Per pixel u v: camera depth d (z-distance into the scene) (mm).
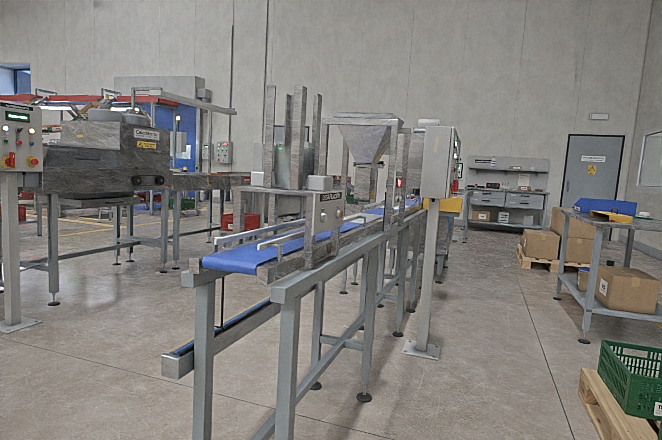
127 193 3716
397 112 9716
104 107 3614
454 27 9160
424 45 9392
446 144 2351
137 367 2218
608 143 8435
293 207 7021
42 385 1992
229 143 11031
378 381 2228
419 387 2192
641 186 7650
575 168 8661
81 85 12603
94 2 12172
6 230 2556
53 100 8780
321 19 10084
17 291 2635
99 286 3546
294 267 1147
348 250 1537
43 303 3068
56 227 2998
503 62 8917
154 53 11677
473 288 4225
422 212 3353
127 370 2181
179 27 11347
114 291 3439
